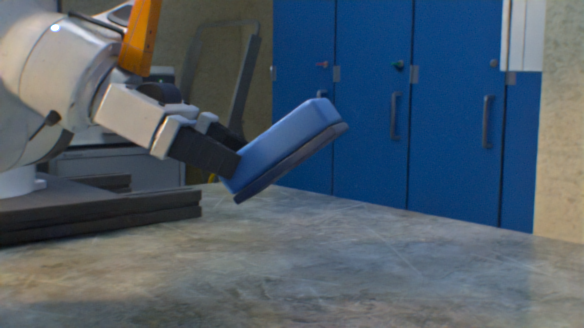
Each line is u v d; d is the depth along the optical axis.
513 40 1.127
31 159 0.665
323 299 0.635
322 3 2.200
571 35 0.986
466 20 1.828
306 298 0.637
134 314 0.588
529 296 0.652
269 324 0.569
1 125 0.586
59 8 0.677
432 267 0.749
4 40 0.554
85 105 0.563
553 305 0.627
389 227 0.949
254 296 0.641
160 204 0.953
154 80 2.228
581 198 0.994
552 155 1.020
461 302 0.632
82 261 0.754
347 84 2.150
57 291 0.648
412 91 1.973
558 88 1.006
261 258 0.776
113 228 0.910
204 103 3.134
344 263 0.760
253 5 3.155
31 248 0.807
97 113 0.541
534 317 0.594
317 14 2.219
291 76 2.329
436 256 0.796
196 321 0.573
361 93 2.111
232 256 0.783
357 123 2.132
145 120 0.536
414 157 1.985
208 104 3.150
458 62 1.856
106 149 2.120
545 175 1.030
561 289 0.676
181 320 0.575
